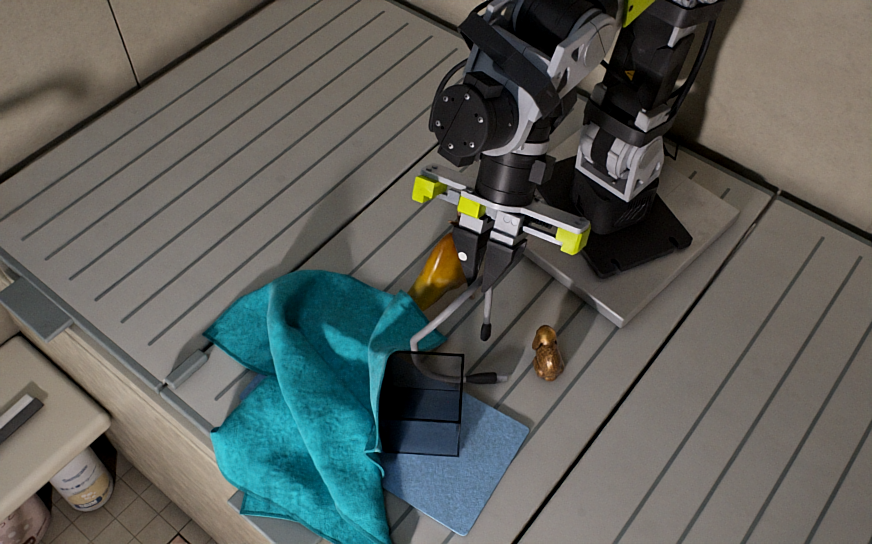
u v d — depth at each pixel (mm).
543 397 911
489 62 693
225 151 1130
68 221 1057
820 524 829
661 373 929
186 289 995
